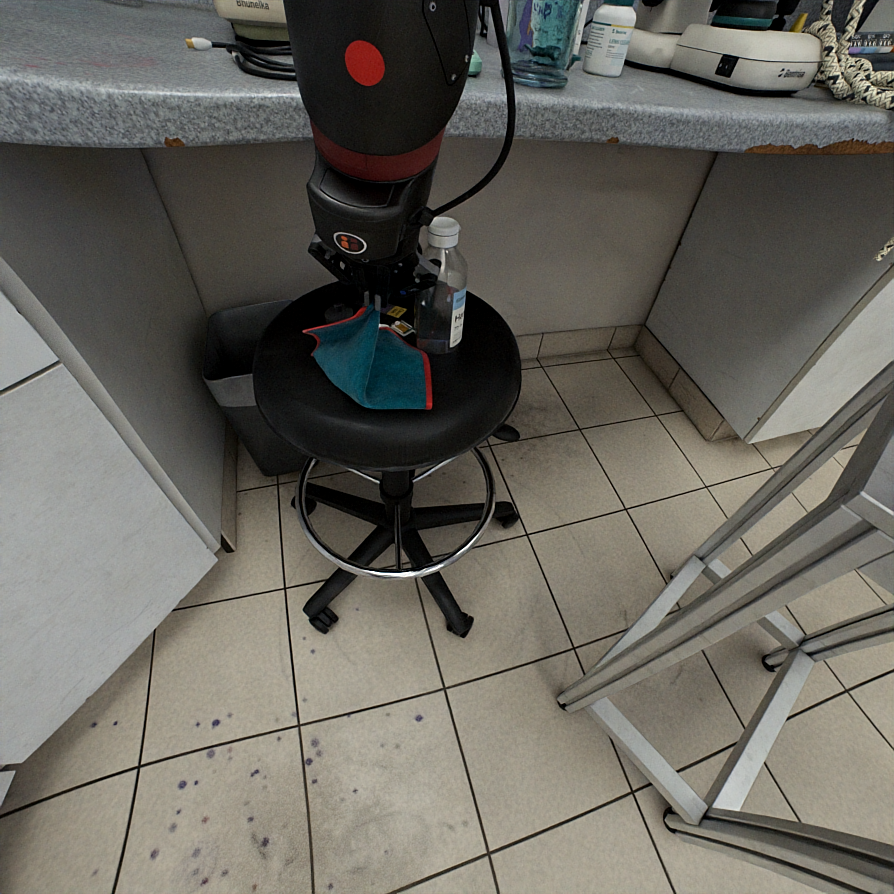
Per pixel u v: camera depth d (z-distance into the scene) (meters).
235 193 0.887
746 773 0.680
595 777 0.777
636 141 0.436
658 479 1.257
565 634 0.958
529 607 0.994
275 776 0.741
